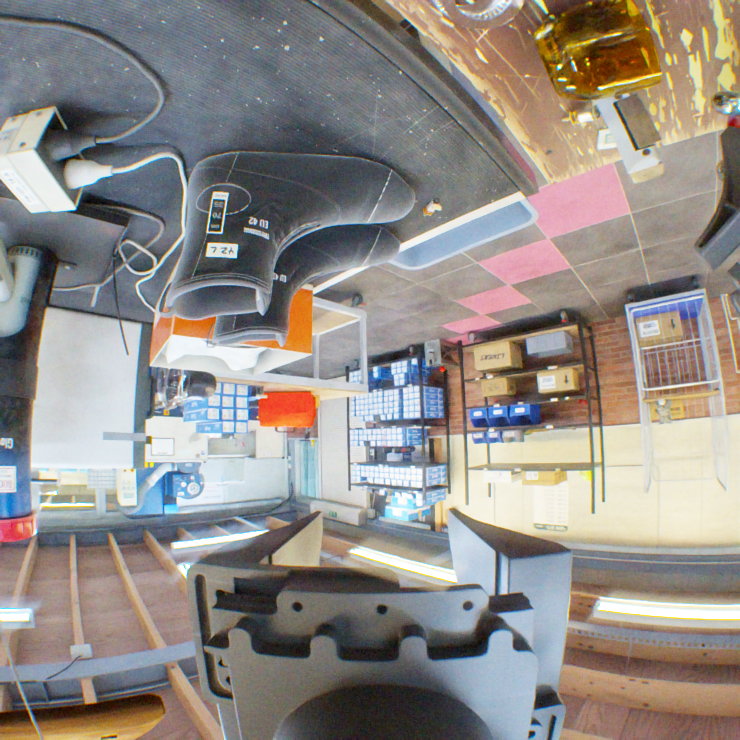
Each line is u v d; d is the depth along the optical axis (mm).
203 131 321
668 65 190
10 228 384
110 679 1559
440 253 963
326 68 260
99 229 447
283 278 484
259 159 357
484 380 3687
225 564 89
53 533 3873
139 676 1697
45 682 1256
